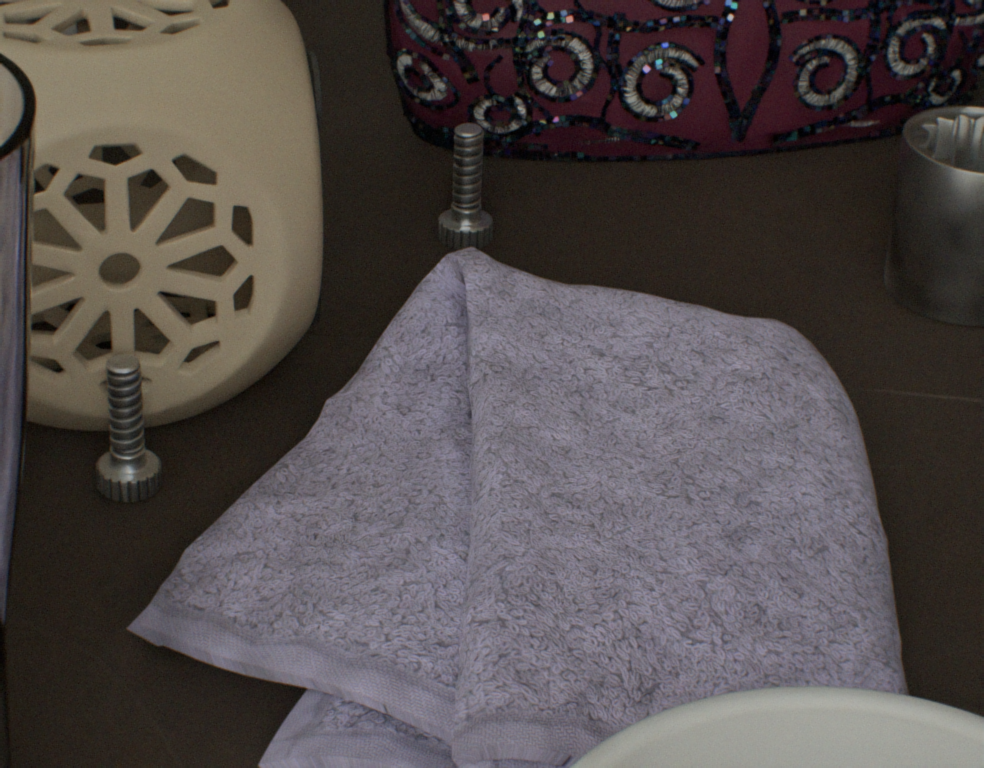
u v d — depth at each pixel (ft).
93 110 1.737
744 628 1.580
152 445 1.903
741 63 2.321
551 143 2.347
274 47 1.830
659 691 1.524
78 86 1.740
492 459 1.678
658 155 2.372
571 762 1.473
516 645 1.512
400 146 2.387
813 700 1.131
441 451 1.763
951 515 1.857
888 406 1.994
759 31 2.310
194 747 1.587
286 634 1.601
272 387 1.985
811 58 2.339
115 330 1.826
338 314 2.093
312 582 1.644
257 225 1.806
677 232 2.249
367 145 2.387
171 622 1.639
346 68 2.548
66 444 1.899
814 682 1.567
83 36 1.775
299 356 2.029
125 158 2.345
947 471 1.911
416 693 1.533
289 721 1.582
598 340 1.832
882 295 2.159
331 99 2.479
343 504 1.726
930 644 1.712
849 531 1.698
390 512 1.698
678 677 1.536
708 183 2.341
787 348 1.854
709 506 1.665
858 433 1.829
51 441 1.902
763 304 2.136
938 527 1.842
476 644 1.518
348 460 1.776
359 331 2.069
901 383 2.027
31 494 1.837
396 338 1.870
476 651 1.513
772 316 2.118
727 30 2.296
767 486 1.707
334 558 1.664
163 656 1.670
